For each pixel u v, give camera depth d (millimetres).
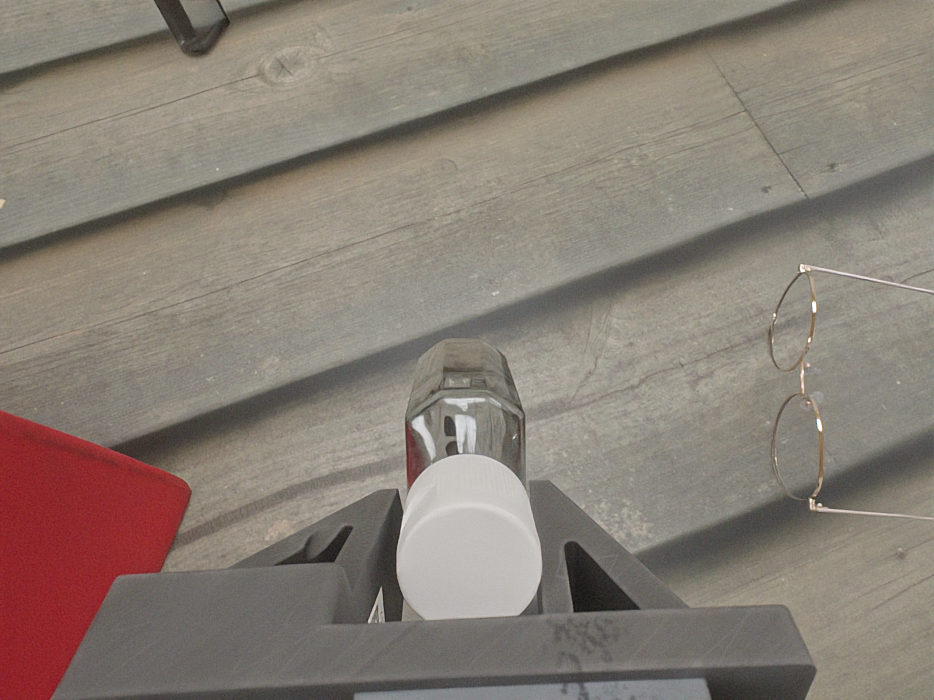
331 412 360
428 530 100
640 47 456
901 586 322
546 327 377
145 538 305
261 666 74
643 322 378
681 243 397
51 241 405
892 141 422
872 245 394
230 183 419
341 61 456
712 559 328
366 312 383
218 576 84
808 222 401
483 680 71
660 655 71
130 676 74
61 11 477
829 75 443
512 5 473
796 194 409
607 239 399
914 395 359
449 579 102
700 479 343
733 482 342
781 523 334
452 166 421
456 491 103
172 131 435
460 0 476
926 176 412
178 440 356
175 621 79
